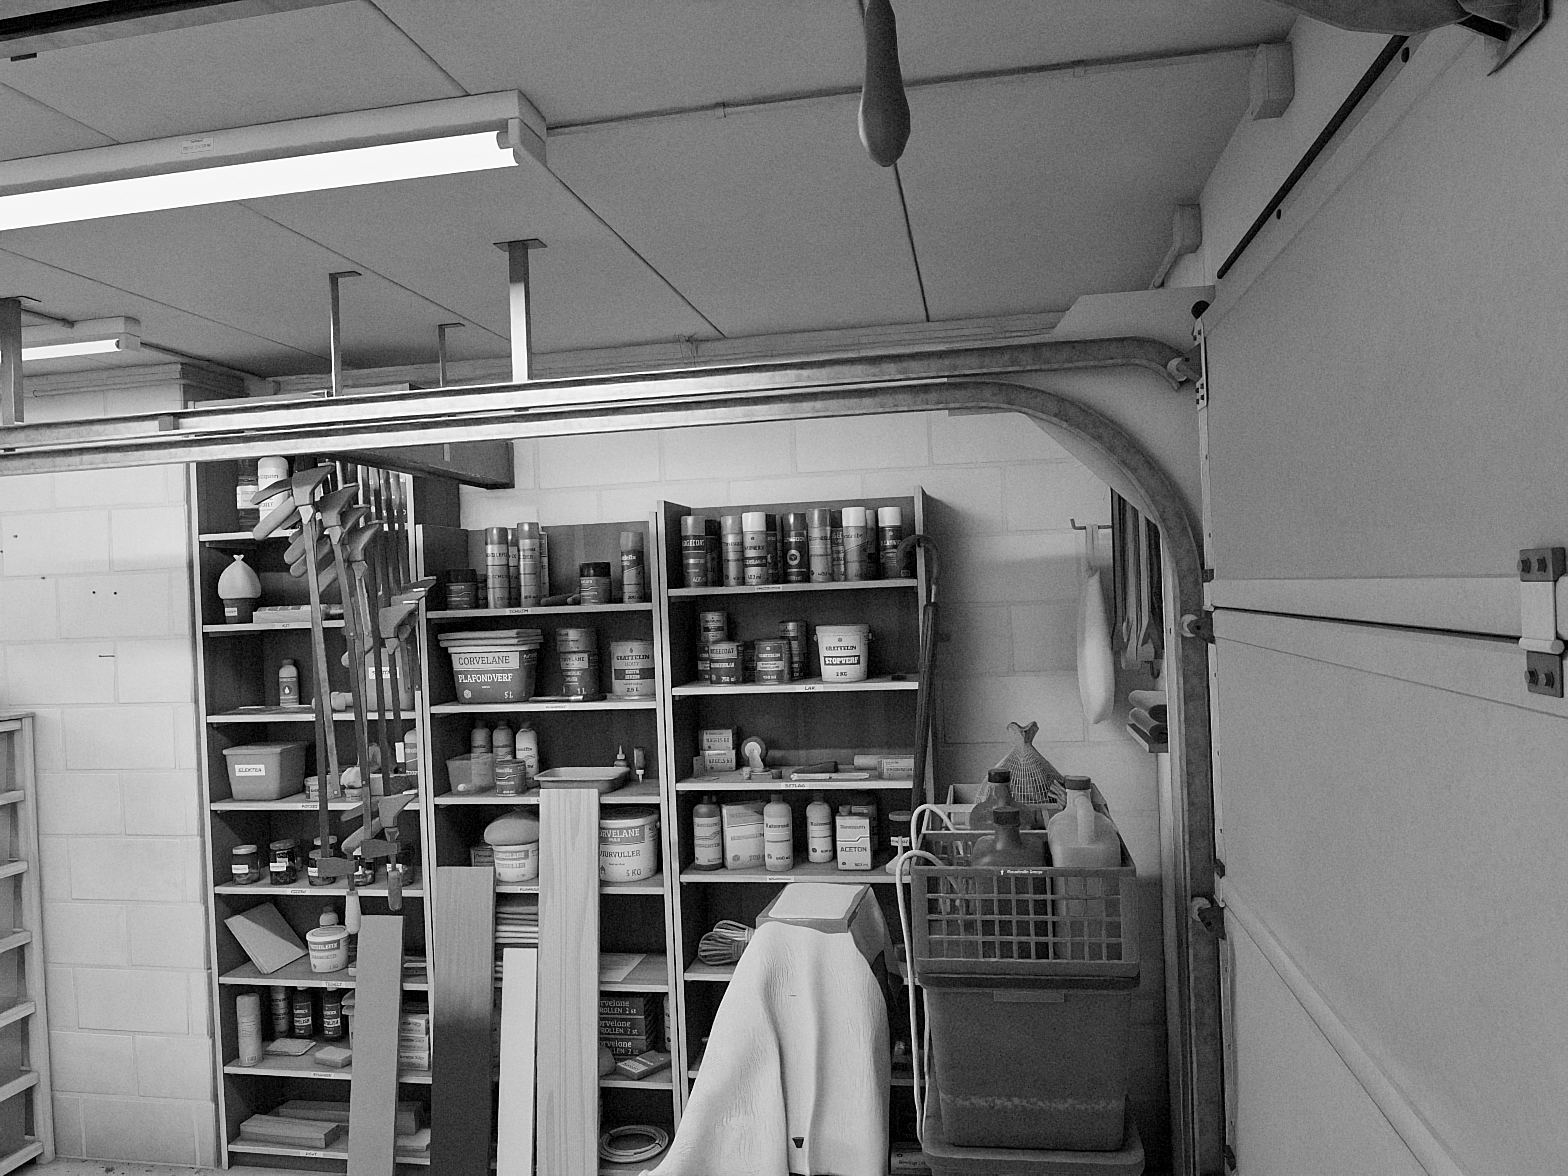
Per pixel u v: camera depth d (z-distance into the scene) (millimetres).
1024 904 1986
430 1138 3068
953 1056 2000
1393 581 1104
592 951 3034
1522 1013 866
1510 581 854
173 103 1640
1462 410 938
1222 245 2046
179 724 3337
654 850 3208
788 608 3298
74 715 3402
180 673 3335
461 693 3230
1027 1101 1987
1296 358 1424
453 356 3427
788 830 3070
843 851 3033
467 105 1662
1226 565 1899
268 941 3418
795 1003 2353
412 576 3201
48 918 3425
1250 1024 1835
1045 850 2110
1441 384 979
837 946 2361
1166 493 2117
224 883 3364
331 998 3493
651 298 2858
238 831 3446
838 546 3115
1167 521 2117
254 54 1508
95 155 1776
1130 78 1696
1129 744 3143
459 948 3134
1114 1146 1970
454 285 2662
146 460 2505
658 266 2582
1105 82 1708
